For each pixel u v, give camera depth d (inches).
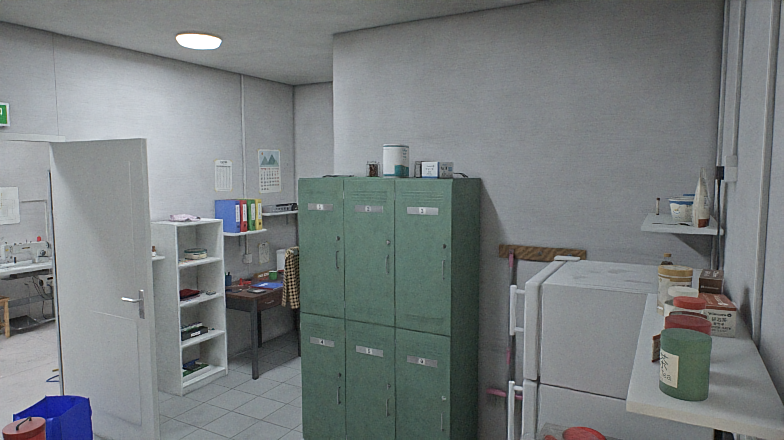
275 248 222.38
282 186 224.77
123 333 131.77
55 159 140.57
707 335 34.90
